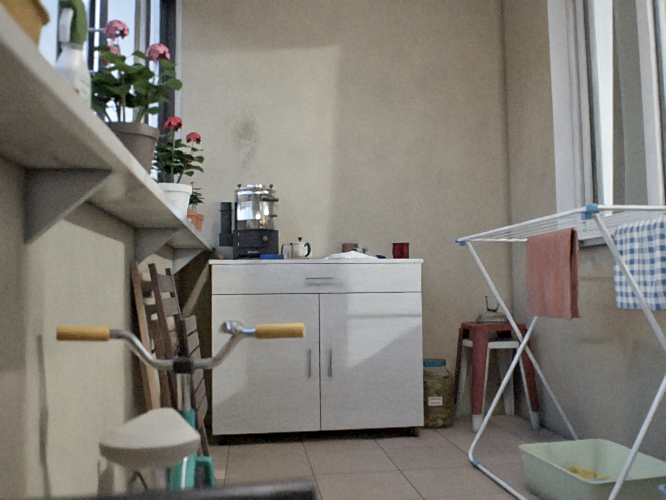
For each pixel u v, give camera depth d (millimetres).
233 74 3324
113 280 1652
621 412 2413
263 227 2934
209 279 3238
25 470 983
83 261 1354
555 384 2955
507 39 3490
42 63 583
